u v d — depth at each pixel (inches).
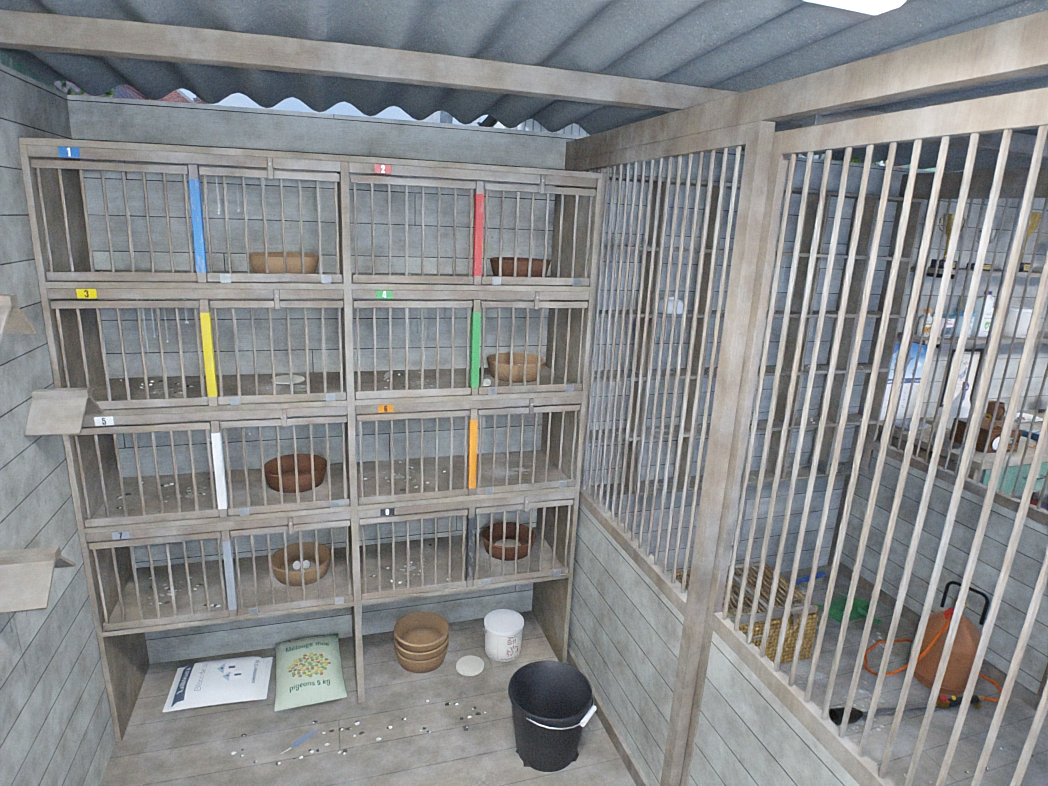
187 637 98.75
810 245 110.55
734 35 53.38
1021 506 35.82
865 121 44.91
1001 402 134.67
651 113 88.87
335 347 93.51
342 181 72.85
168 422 74.29
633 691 81.84
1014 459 109.93
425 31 58.78
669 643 72.51
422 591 90.79
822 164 109.78
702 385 114.77
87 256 79.16
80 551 75.12
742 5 49.40
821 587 128.52
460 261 95.58
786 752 55.97
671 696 72.45
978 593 98.41
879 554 124.59
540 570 96.06
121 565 87.33
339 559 98.66
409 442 101.00
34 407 63.88
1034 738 35.39
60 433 63.08
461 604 112.16
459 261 95.53
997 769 84.41
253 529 80.94
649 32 53.48
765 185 54.91
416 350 97.28
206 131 81.06
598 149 84.43
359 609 88.48
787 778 55.91
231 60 55.19
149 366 86.62
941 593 111.64
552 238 98.88
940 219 115.91
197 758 81.42
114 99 77.10
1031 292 134.08
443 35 58.95
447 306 80.61
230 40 54.84
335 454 97.92
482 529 109.28
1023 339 124.73
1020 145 84.65
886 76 40.96
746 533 127.82
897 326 118.34
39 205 65.66
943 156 39.68
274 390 77.15
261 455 78.81
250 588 89.82
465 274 95.82
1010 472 110.99
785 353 117.87
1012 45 33.14
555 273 98.13
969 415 105.59
